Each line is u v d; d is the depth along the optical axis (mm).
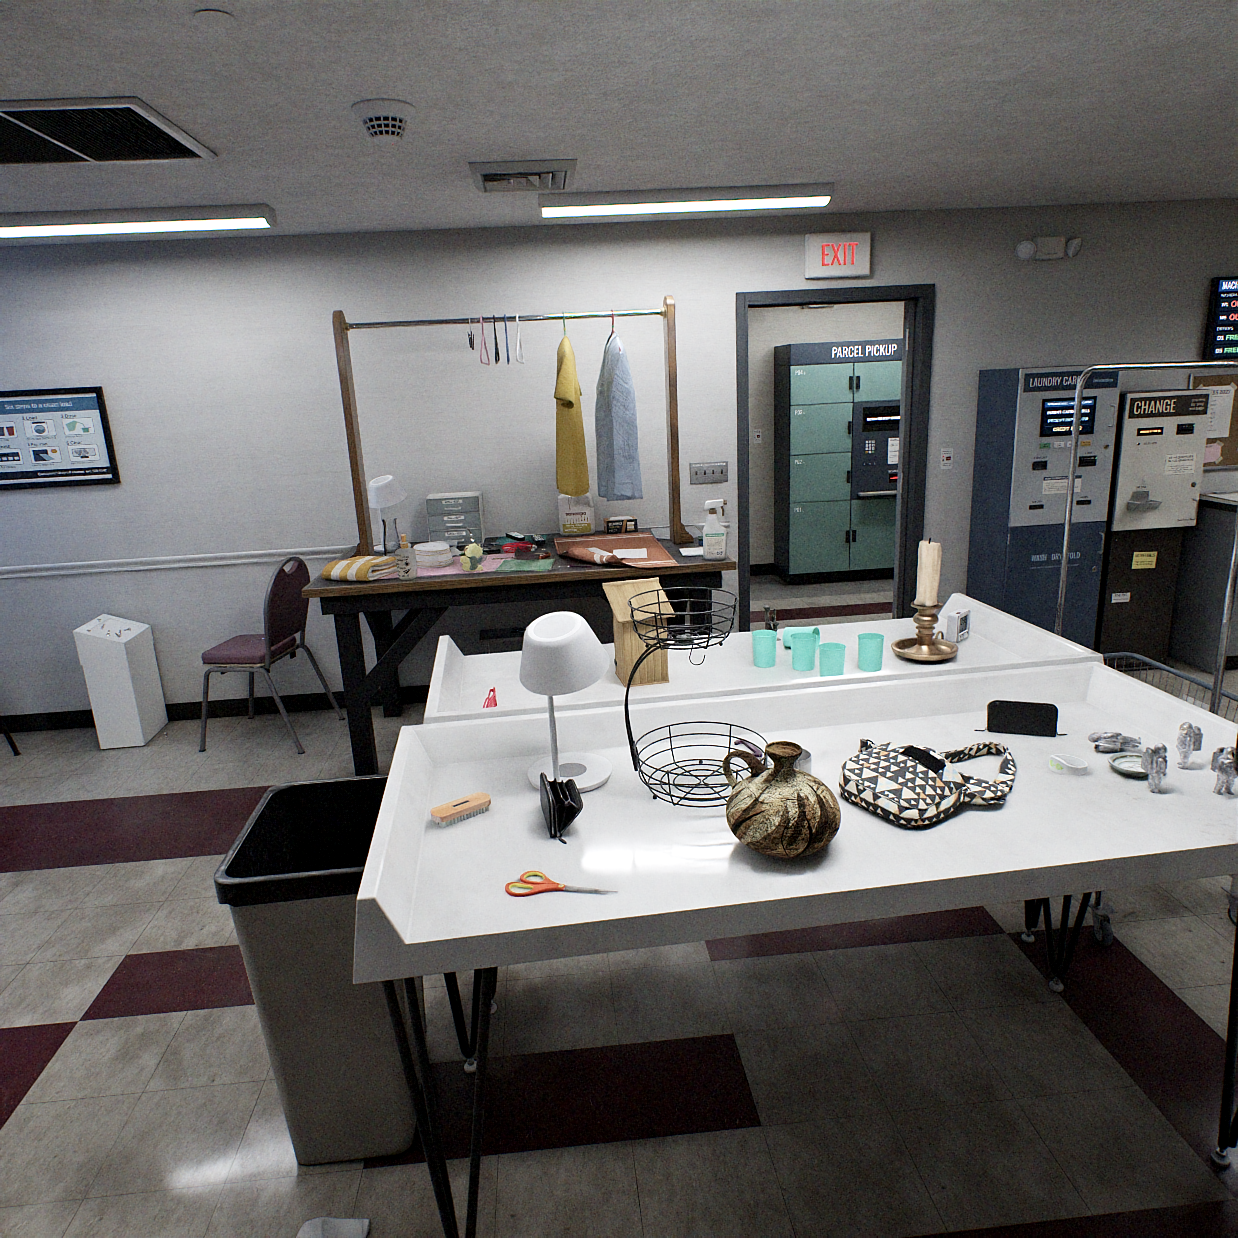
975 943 2649
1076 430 2873
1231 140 3336
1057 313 4670
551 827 1688
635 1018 2410
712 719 2137
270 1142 2068
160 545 4610
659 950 2692
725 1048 2286
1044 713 2027
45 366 4341
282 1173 1984
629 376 3860
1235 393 4844
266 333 4383
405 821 1690
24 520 4523
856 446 6950
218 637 4762
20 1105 2217
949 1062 2202
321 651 4828
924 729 2117
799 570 7179
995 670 2307
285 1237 1832
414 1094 1526
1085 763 1859
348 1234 1815
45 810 3850
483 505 4691
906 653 2582
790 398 6814
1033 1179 1876
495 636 4353
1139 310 4701
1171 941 2613
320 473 4580
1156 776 1745
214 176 3099
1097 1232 1755
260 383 4441
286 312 4365
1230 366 2242
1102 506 4499
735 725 1957
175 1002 2570
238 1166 2008
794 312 7113
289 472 4566
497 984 2576
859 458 6977
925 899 1499
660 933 1447
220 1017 2497
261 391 4452
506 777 1972
